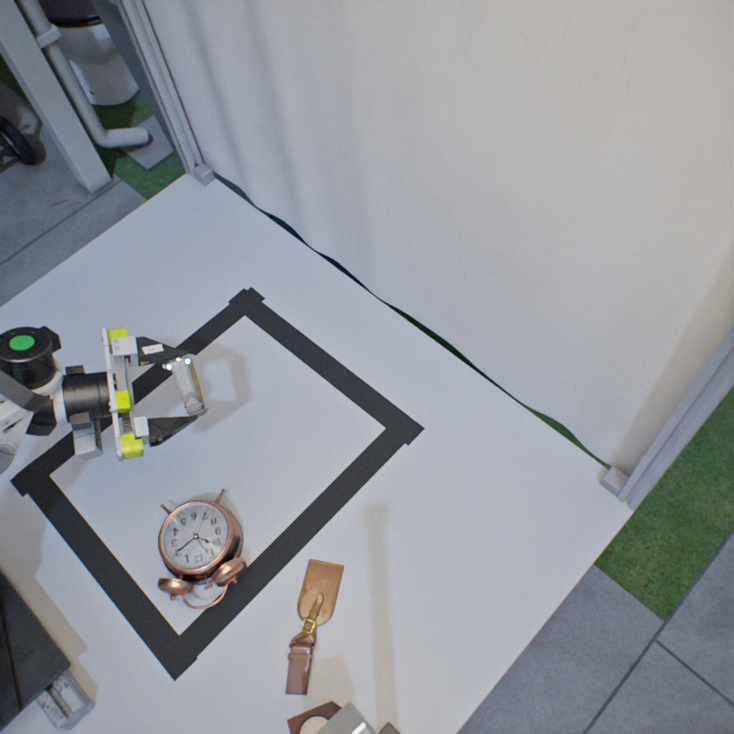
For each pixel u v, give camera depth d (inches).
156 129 106.66
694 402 29.05
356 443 42.99
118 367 33.00
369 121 34.71
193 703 36.27
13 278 94.40
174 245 52.03
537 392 41.43
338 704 35.78
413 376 45.07
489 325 40.18
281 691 36.27
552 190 28.63
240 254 51.16
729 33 19.44
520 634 36.86
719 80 20.59
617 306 31.15
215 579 37.59
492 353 42.17
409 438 42.90
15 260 95.98
